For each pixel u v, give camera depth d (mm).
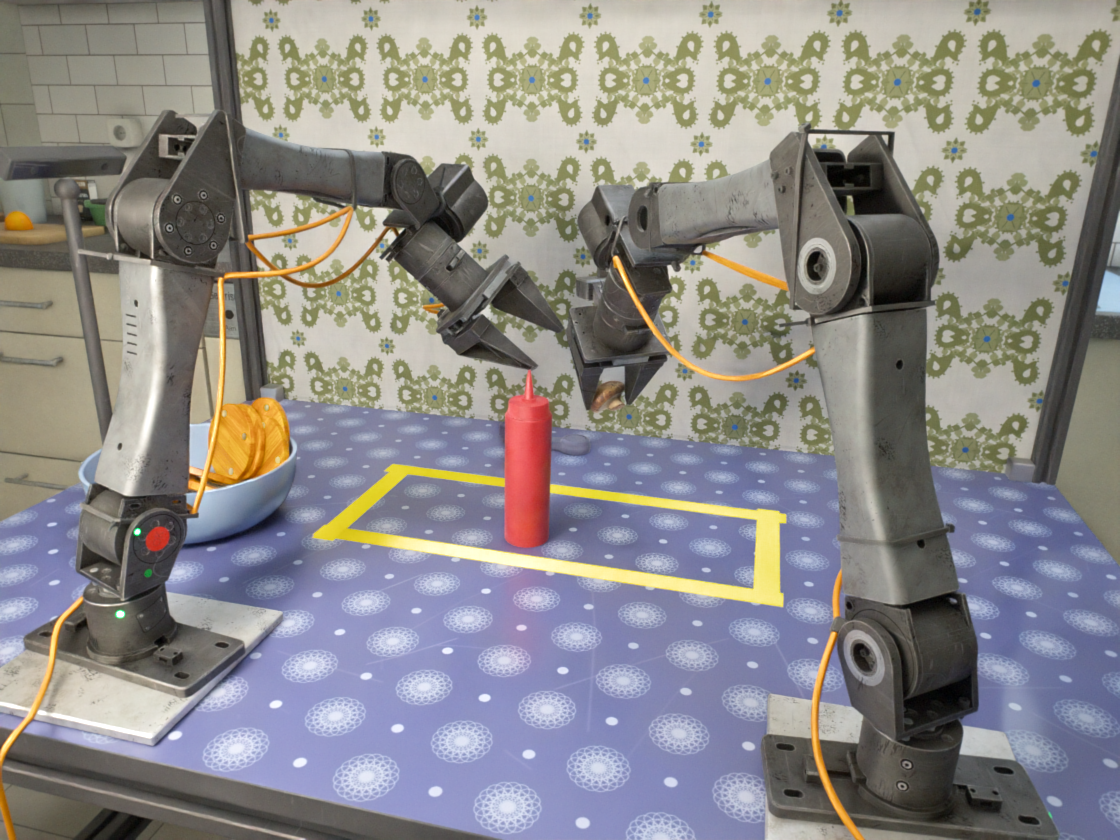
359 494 1086
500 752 638
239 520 929
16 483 1902
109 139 2217
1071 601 865
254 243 1379
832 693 714
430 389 1386
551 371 1322
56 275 1747
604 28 1143
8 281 1781
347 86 1258
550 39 1165
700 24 1112
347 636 781
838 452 567
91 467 971
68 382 1829
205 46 2118
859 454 550
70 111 2267
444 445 1262
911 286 549
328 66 1255
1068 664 760
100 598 695
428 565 912
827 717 668
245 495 919
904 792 555
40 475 1935
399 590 861
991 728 675
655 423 1307
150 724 644
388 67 1233
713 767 627
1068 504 1099
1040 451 1149
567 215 1237
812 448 1257
